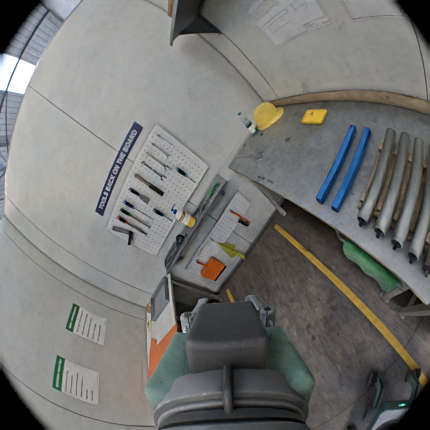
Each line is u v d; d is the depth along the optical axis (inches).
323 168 22.61
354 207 15.88
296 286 47.45
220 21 24.36
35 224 31.87
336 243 41.83
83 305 40.50
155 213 50.47
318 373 25.74
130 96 34.68
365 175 15.46
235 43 30.26
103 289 53.91
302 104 34.12
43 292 27.21
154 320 51.65
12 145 16.30
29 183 26.47
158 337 44.96
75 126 30.41
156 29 27.62
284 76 31.34
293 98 35.55
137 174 43.13
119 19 20.61
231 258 71.38
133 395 27.07
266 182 33.84
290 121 35.67
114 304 53.57
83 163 35.88
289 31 17.68
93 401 15.31
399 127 10.37
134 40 26.94
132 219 48.18
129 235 48.28
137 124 38.77
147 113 38.72
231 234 65.99
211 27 27.36
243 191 60.19
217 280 74.00
